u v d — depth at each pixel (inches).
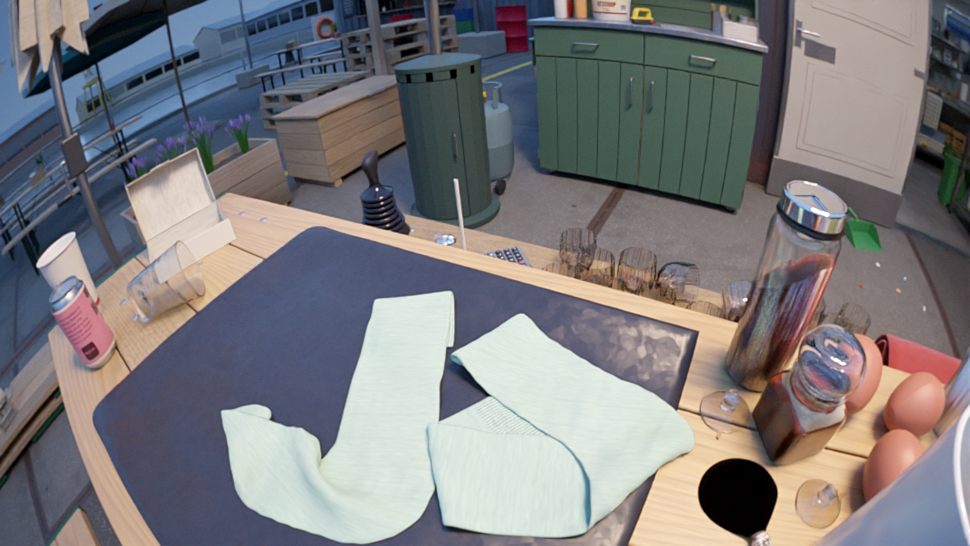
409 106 68.76
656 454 10.47
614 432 11.83
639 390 13.06
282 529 9.72
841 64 61.52
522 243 42.24
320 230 21.77
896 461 7.11
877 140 65.61
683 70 69.40
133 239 70.48
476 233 44.30
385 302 16.92
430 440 11.76
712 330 14.96
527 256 40.43
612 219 81.23
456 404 13.27
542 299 16.29
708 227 77.35
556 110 87.04
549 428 12.10
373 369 14.49
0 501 24.97
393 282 18.41
